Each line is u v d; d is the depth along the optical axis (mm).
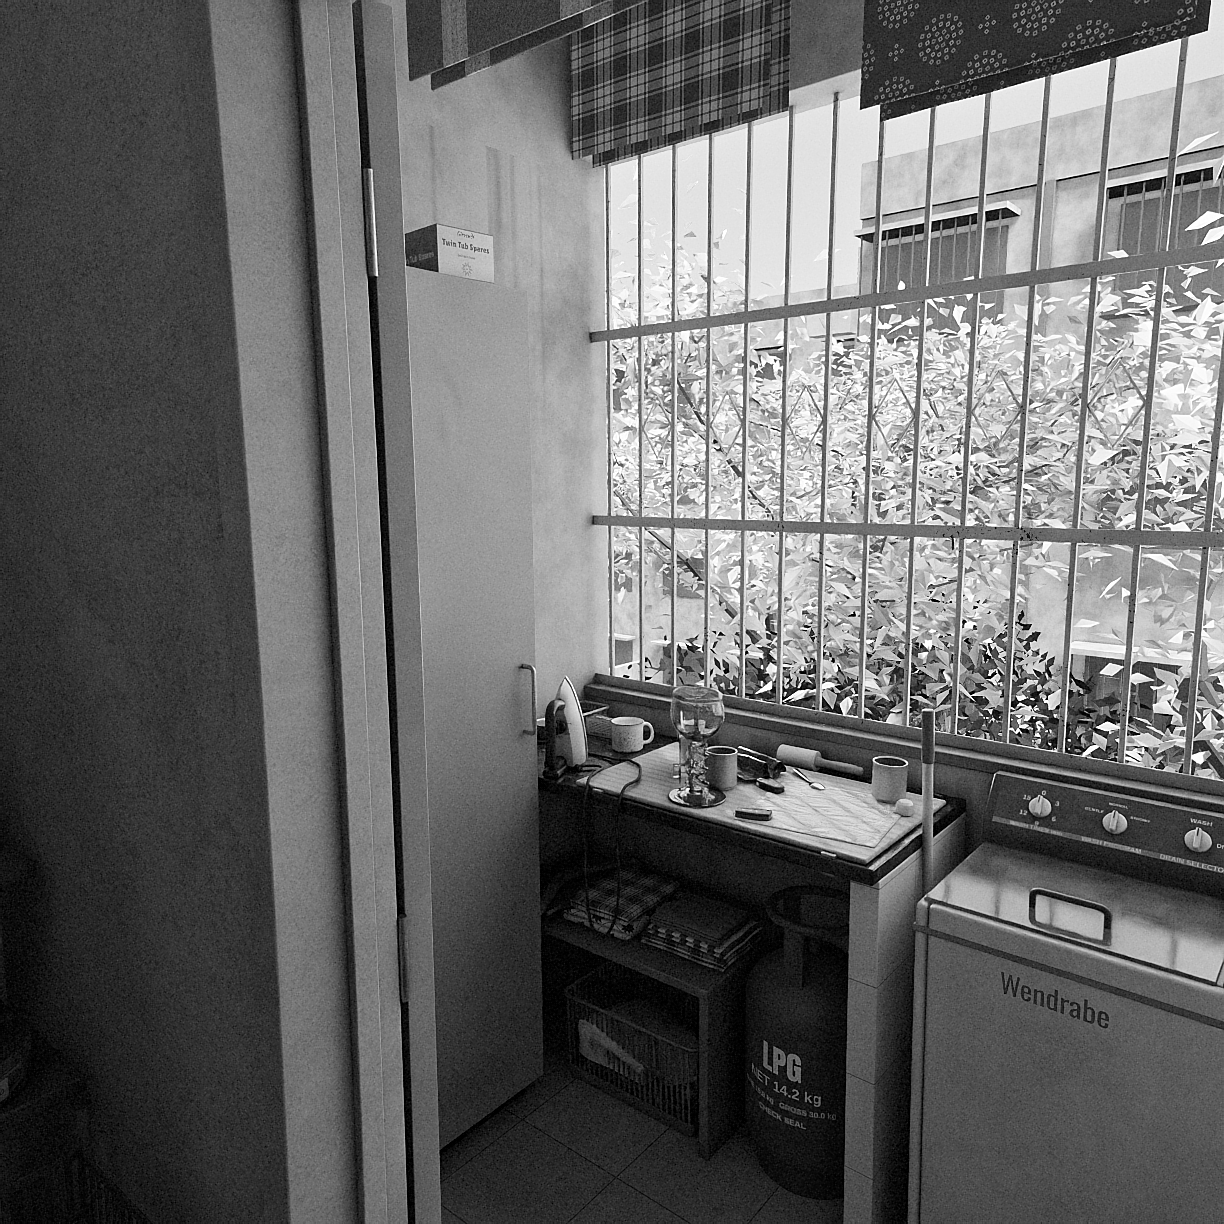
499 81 2381
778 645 2460
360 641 965
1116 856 1854
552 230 2569
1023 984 1634
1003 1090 1682
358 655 965
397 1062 1072
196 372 925
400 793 1042
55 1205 1482
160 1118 1196
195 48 827
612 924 2189
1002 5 1215
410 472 1005
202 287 898
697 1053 2468
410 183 2199
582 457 2746
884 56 1314
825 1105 2027
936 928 1722
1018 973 1637
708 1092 2178
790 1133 2060
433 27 1317
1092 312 1909
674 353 2557
